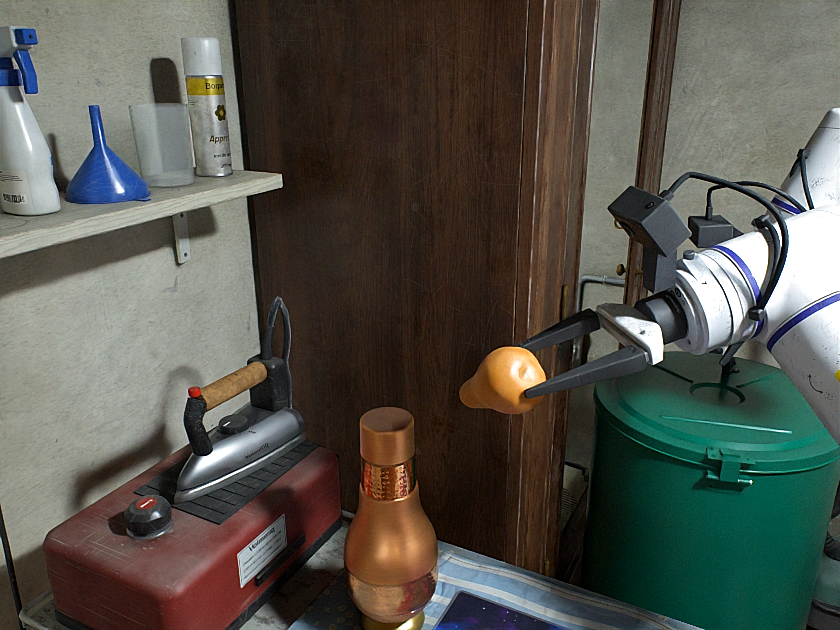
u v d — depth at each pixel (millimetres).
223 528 867
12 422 984
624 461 1311
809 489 1210
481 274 1142
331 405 1386
